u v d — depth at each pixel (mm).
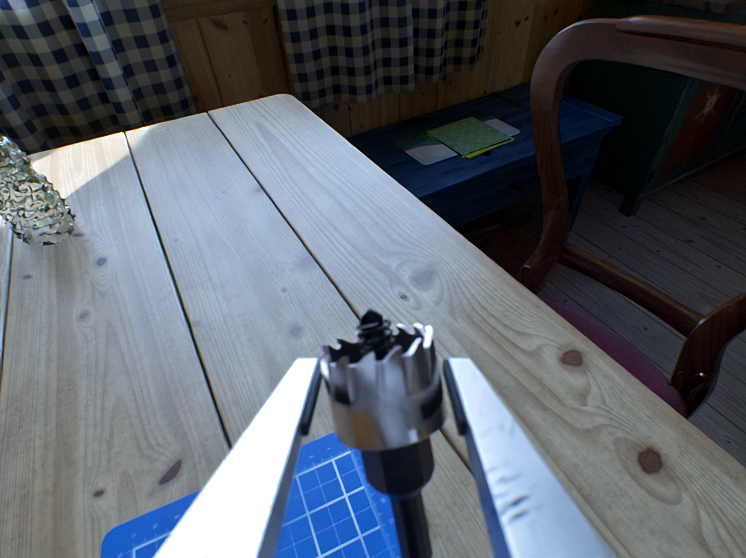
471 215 1256
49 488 287
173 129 695
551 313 379
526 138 1258
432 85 1386
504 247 1593
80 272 446
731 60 450
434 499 272
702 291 1392
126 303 410
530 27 1452
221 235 483
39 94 828
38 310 409
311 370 132
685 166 1677
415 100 1386
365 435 114
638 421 303
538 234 1640
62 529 268
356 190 539
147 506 276
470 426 106
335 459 290
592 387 324
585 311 1351
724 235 1590
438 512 266
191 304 406
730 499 264
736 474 275
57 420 323
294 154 615
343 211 507
